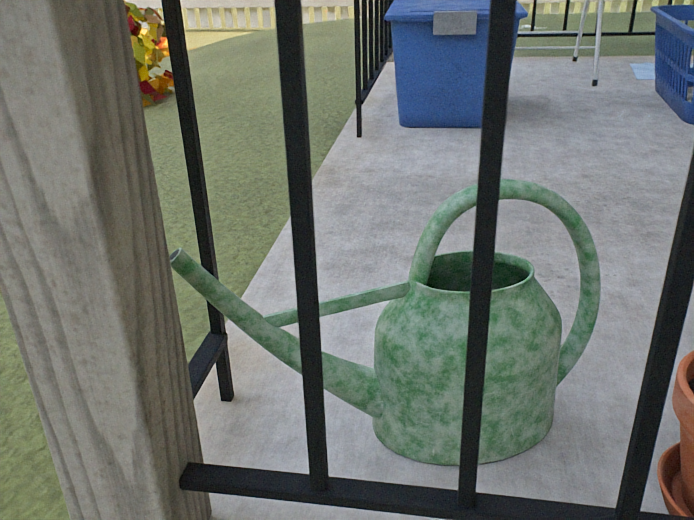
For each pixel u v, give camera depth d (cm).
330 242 123.3
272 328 67.1
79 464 54.0
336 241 123.6
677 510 62.8
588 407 80.0
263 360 90.5
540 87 228.5
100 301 46.0
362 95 183.5
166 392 54.5
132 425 51.0
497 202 41.8
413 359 66.9
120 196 45.5
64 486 55.6
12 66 39.0
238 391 84.7
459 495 53.8
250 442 76.3
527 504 54.4
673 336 44.1
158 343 52.5
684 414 59.7
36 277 45.9
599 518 53.0
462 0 195.4
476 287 44.9
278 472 58.3
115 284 45.5
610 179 147.9
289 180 43.5
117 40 44.2
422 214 133.7
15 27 37.9
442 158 164.6
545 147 169.7
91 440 52.5
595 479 69.9
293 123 41.7
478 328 46.3
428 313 66.4
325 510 67.2
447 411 68.5
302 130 41.8
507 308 66.1
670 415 78.5
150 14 251.2
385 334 69.0
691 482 62.8
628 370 86.3
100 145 42.7
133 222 47.5
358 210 136.6
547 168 155.7
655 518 52.9
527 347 66.8
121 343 47.5
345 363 71.2
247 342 94.5
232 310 64.9
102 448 52.7
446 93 182.5
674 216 129.0
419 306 66.9
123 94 45.2
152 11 252.0
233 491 57.3
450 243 121.4
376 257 117.2
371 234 125.9
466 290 78.4
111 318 46.5
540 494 68.3
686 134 175.3
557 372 73.8
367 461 73.1
